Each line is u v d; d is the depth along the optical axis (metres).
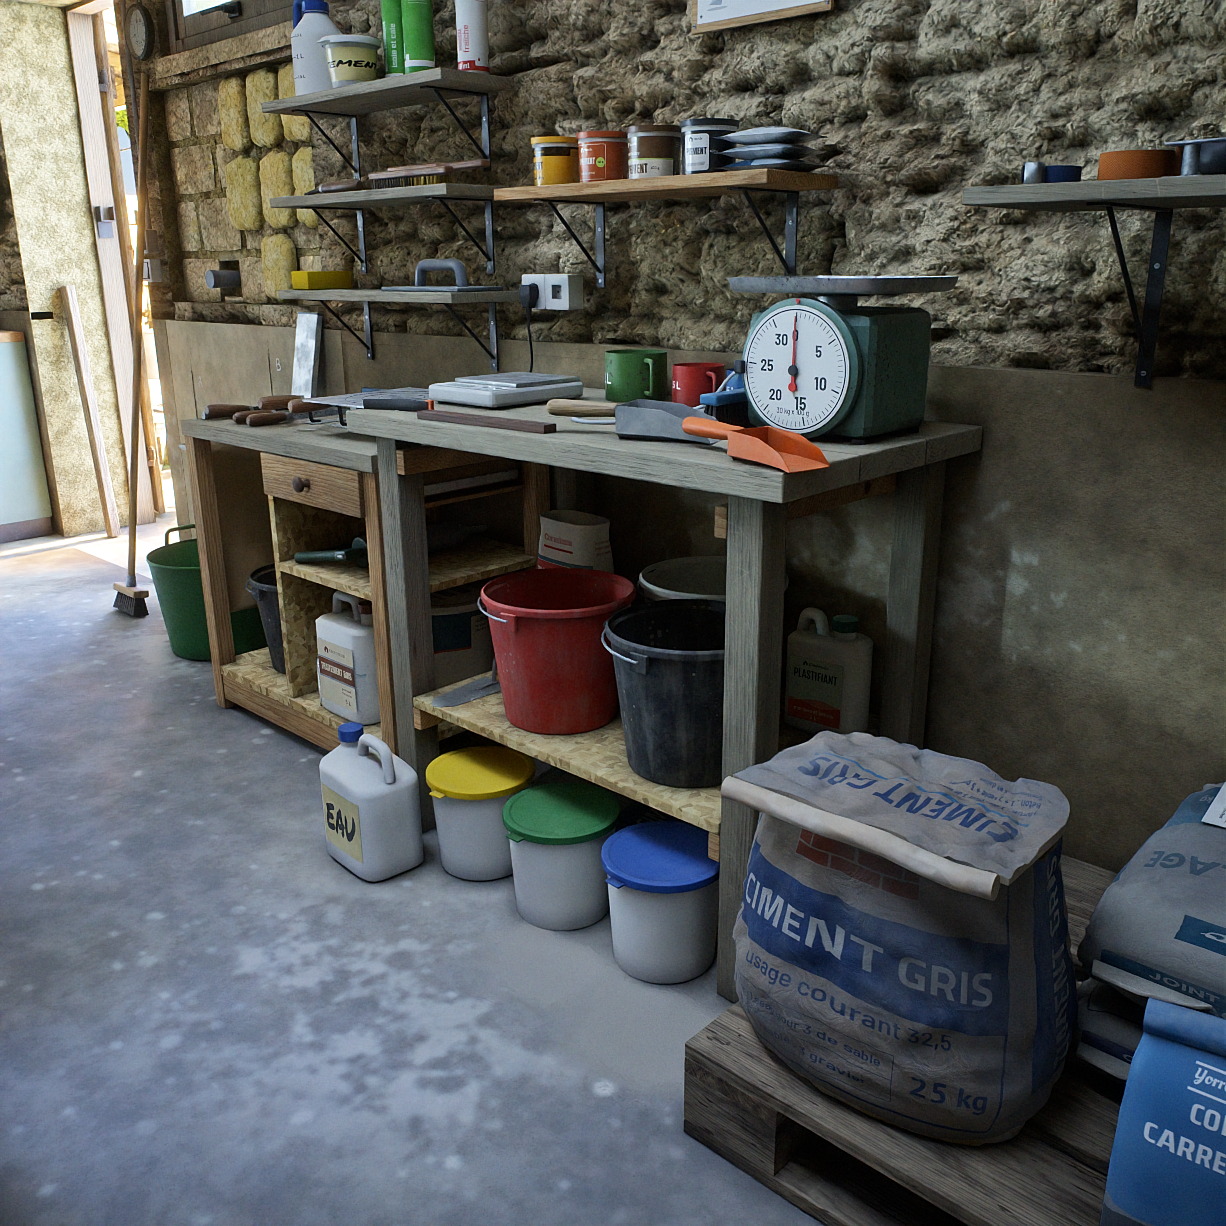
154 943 1.882
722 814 1.646
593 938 1.891
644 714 1.743
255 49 2.971
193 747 2.653
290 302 3.218
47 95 4.344
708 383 2.041
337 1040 1.645
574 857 1.858
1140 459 1.651
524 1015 1.697
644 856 1.776
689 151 1.908
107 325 4.678
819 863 1.252
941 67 1.789
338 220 2.939
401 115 2.695
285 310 3.164
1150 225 1.617
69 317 4.516
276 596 2.681
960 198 1.794
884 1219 1.300
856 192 1.926
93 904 1.998
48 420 4.590
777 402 1.657
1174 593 1.663
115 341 4.711
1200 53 1.509
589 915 1.914
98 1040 1.646
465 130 2.398
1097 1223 1.145
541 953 1.844
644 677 1.713
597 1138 1.455
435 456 2.050
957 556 1.894
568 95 2.304
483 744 2.658
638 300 2.291
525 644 1.907
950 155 1.792
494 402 2.015
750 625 1.529
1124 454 1.665
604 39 2.210
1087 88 1.629
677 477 1.523
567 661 1.909
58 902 2.004
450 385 2.102
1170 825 1.509
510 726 2.011
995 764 1.931
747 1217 1.332
